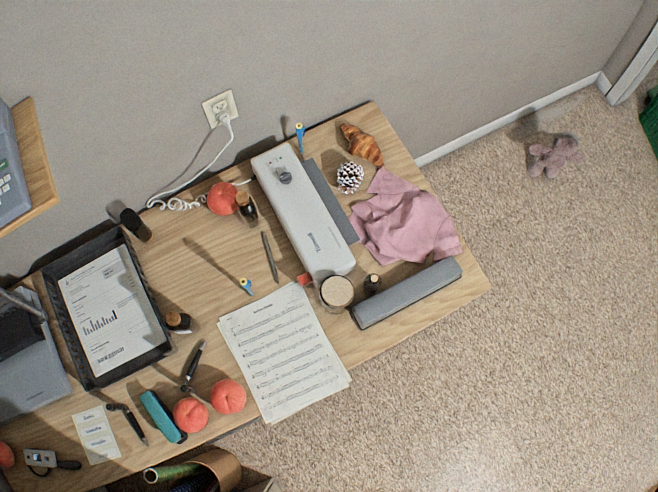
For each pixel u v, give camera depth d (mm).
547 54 1778
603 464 1830
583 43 1841
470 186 2192
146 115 1025
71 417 1188
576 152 2007
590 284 2065
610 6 1607
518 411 1917
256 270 1305
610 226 2142
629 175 2218
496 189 2189
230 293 1288
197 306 1278
